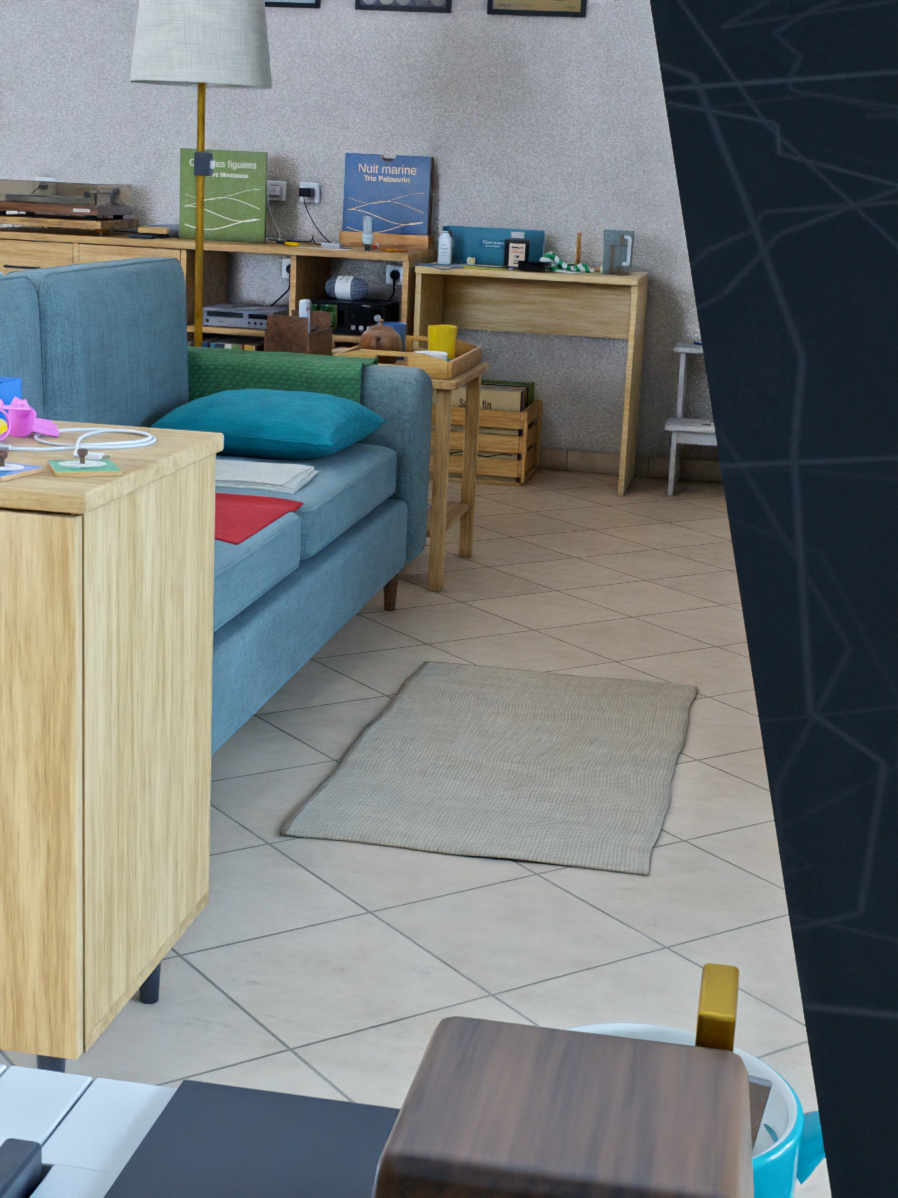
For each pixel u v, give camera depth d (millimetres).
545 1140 244
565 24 6300
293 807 3044
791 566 68
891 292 66
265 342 4576
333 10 6434
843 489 67
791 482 68
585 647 4166
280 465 3698
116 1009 2021
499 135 6426
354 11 6421
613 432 6589
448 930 2582
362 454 4039
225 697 2894
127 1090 564
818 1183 1973
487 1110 251
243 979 2397
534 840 2932
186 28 4478
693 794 3204
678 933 2610
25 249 6318
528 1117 250
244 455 3859
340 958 2474
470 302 6534
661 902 2719
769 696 69
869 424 67
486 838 2928
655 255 6420
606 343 6522
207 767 2284
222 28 4494
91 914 1915
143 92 6624
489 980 2429
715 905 2717
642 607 4580
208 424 3823
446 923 2606
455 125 6446
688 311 6443
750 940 2598
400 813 3027
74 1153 528
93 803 1891
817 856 69
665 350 6489
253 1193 504
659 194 6371
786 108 67
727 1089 261
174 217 6708
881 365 67
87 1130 540
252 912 2612
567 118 6370
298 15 6460
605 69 6309
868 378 67
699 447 6544
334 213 6596
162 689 2082
